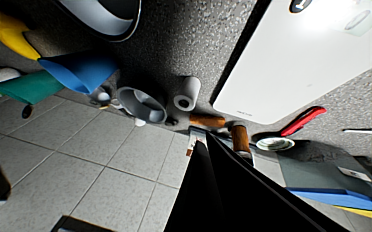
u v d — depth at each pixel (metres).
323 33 0.108
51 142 0.345
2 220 0.228
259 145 0.330
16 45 0.224
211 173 0.063
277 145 0.315
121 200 0.285
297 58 0.130
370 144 0.235
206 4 0.123
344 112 0.189
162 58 0.192
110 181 0.307
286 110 0.197
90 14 0.138
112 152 0.360
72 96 0.422
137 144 0.394
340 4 0.092
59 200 0.263
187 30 0.149
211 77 0.199
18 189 0.263
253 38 0.125
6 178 0.271
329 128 0.227
